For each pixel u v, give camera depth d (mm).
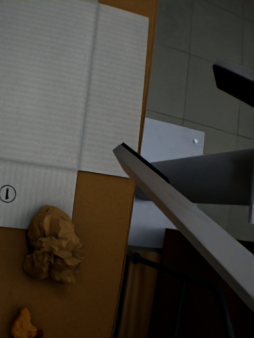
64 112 505
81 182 512
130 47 539
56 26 505
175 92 1575
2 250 477
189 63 1604
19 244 484
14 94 485
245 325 982
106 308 517
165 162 1283
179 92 1581
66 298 500
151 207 1507
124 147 175
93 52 521
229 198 941
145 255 1427
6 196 477
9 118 482
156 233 1510
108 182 524
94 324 511
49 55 501
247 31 1724
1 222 475
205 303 1159
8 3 485
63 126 504
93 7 523
